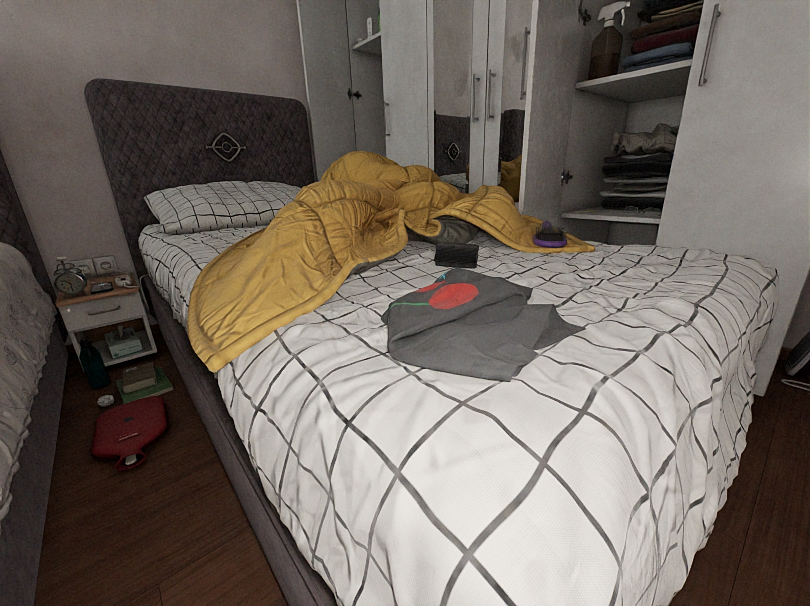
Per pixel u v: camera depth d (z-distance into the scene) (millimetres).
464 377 325
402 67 1871
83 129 1567
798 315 1394
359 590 269
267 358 421
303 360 387
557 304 502
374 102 2395
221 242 1115
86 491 945
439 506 212
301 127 2010
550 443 239
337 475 286
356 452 272
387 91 2001
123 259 1770
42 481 816
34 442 841
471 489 214
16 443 714
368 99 2361
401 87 1912
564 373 325
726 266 629
